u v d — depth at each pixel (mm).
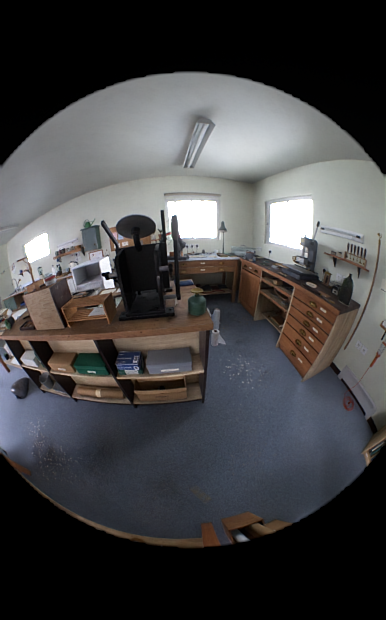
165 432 886
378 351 485
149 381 1141
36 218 1644
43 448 369
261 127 458
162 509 267
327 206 887
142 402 1032
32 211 1217
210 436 849
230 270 2496
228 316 2382
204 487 462
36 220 1694
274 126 367
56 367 769
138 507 248
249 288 2281
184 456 705
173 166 1631
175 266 646
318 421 695
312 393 980
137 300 842
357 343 803
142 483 465
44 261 2273
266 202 2090
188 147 993
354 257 766
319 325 961
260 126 447
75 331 633
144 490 410
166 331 670
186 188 2216
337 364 1074
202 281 3213
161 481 503
